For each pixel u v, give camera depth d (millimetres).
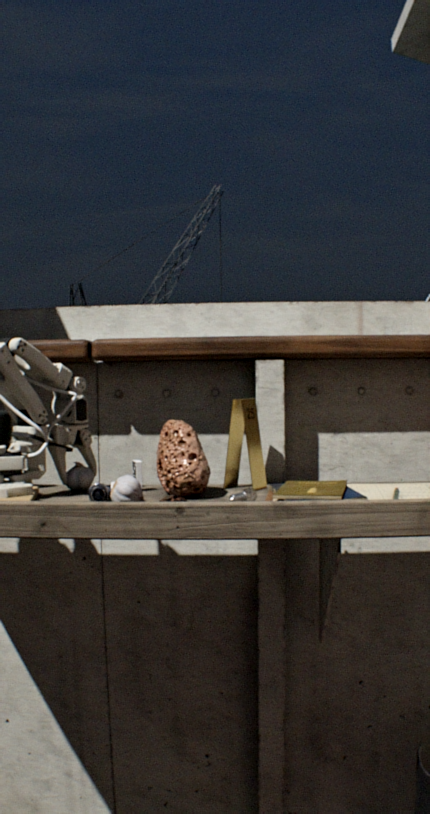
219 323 1560
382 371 1397
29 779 1461
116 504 1041
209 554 1425
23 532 1048
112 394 1421
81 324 1573
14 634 1449
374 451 1403
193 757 1442
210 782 1443
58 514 1045
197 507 1035
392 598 1412
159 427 1420
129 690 1443
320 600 1337
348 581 1414
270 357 1343
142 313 1569
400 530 1024
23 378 1153
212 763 1441
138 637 1437
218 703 1435
